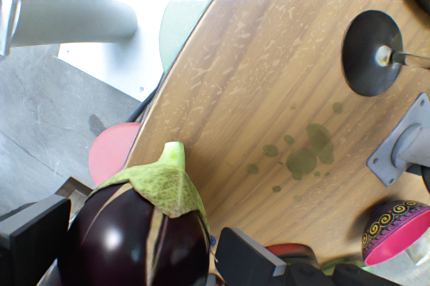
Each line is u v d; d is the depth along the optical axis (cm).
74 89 66.5
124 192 6.2
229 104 12.7
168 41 24.8
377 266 27.4
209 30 10.4
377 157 14.4
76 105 70.0
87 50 58.0
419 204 12.7
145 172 7.5
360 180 16.2
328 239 21.6
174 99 12.6
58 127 75.4
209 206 17.7
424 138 11.0
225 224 19.1
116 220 5.0
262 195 16.9
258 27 10.2
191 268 5.3
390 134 13.3
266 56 11.1
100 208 5.4
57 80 64.2
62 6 22.2
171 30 23.9
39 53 57.7
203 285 5.7
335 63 11.0
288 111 12.9
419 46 9.4
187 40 11.1
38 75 62.4
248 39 10.6
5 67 58.7
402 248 15.9
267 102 12.6
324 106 12.6
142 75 63.5
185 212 6.4
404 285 19.9
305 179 16.0
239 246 6.4
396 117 12.7
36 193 102.2
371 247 14.4
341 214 18.9
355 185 16.5
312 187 16.5
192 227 6.4
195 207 7.3
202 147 14.4
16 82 63.0
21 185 99.8
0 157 87.5
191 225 6.4
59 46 57.2
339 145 14.2
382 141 13.9
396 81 11.1
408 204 13.6
